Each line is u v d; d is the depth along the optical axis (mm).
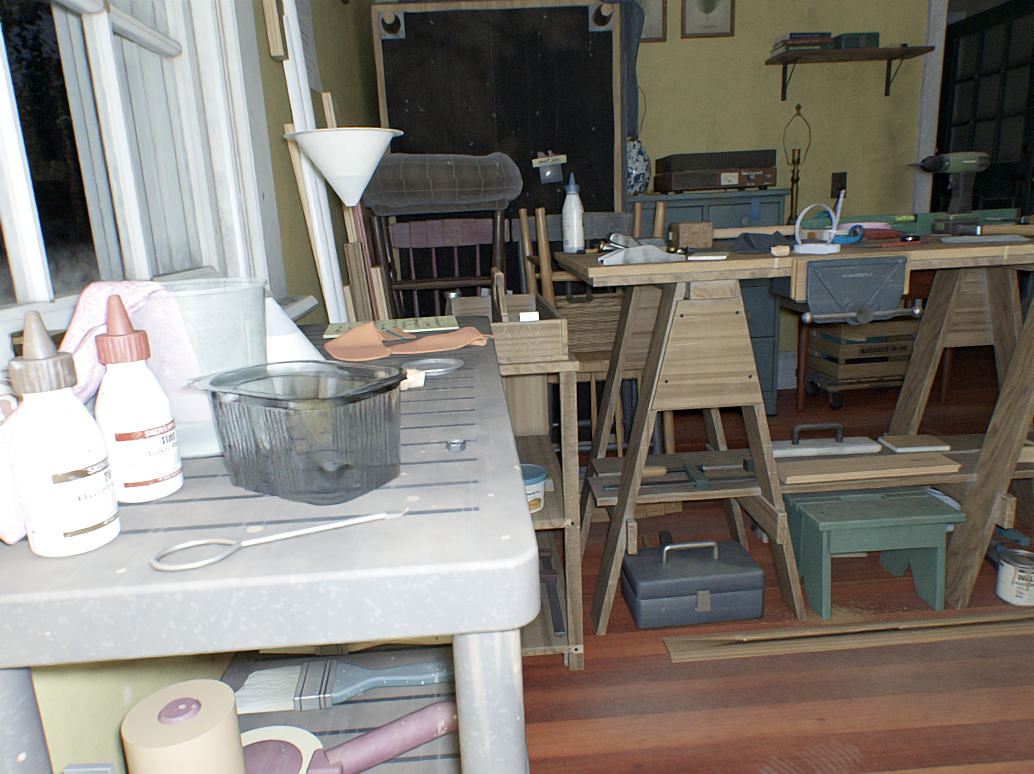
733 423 3116
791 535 1774
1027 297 4896
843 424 3031
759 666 1491
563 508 1431
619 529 1575
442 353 929
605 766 1245
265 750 653
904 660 1488
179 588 364
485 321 1183
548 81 2509
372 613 372
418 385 745
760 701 1387
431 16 2443
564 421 1378
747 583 1633
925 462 1695
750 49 3291
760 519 1653
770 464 1551
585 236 2456
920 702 1365
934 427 2938
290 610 369
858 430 2945
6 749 395
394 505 449
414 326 1143
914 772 1202
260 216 1131
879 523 1587
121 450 460
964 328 1959
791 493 1743
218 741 499
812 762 1232
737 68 3306
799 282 1353
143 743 483
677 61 3285
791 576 1616
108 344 452
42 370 381
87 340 455
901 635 1558
